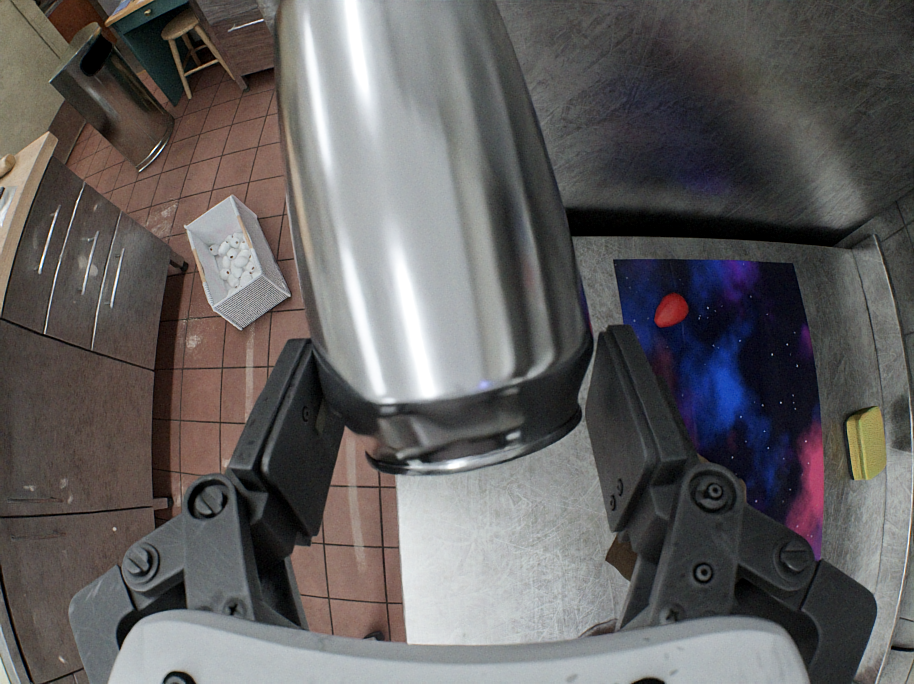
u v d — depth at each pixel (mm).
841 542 341
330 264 75
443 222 69
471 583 374
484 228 71
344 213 72
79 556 712
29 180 603
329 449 100
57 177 726
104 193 1666
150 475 1135
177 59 1523
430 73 69
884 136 226
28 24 983
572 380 82
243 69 1570
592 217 459
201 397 1355
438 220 69
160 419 1343
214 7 1169
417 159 69
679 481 66
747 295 430
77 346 868
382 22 68
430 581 377
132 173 1673
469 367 70
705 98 256
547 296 76
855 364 400
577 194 412
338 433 107
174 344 1413
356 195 71
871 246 394
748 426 394
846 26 137
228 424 1327
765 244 448
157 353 1408
